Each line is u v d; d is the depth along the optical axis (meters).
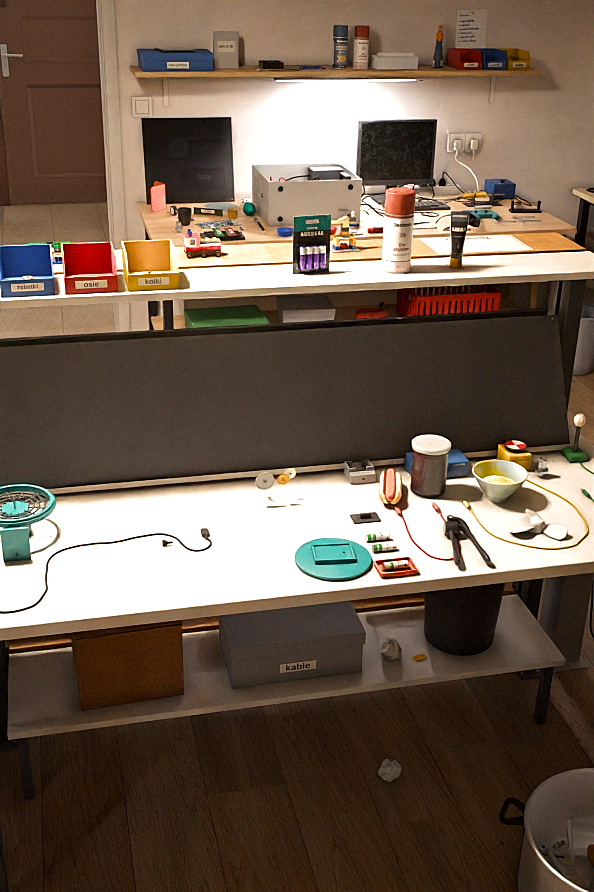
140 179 4.781
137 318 5.057
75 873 2.302
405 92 4.886
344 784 2.560
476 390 2.507
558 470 2.455
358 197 4.478
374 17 4.711
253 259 2.396
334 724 2.754
